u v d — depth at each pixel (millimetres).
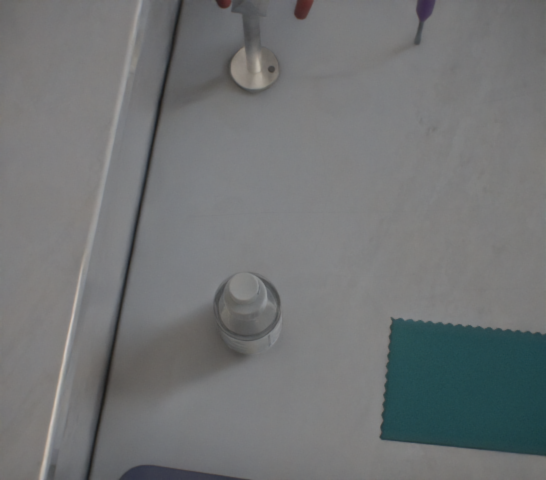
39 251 589
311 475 776
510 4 847
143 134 792
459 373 787
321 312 799
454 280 803
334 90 834
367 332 796
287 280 805
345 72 837
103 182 598
